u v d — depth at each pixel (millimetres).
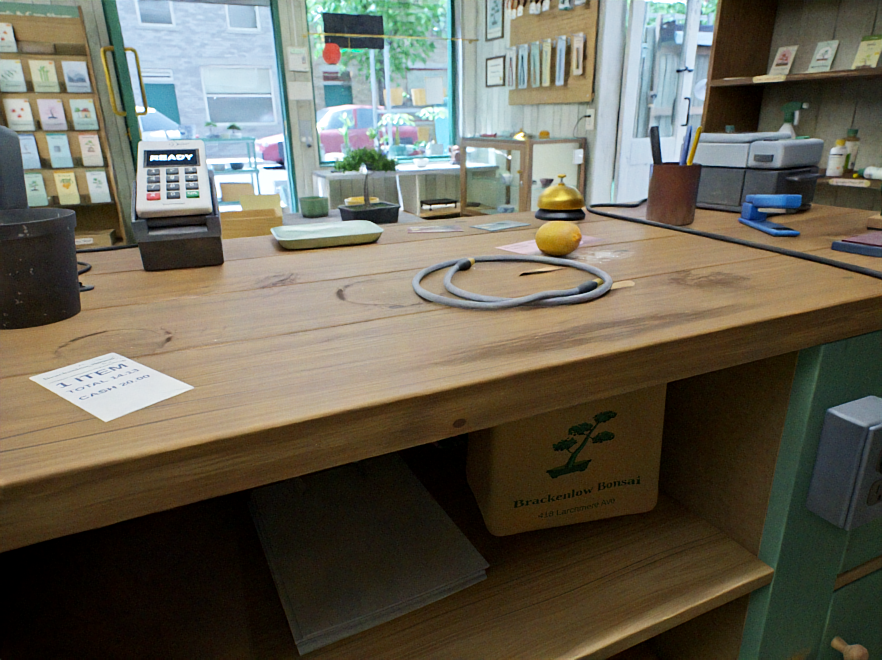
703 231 844
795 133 2464
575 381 440
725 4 2339
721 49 2398
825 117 2347
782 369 600
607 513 686
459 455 872
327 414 362
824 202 2401
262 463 353
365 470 806
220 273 693
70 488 312
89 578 621
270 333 496
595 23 3428
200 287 636
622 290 598
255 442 347
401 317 529
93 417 361
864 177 2041
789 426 604
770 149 954
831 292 578
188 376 415
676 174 897
